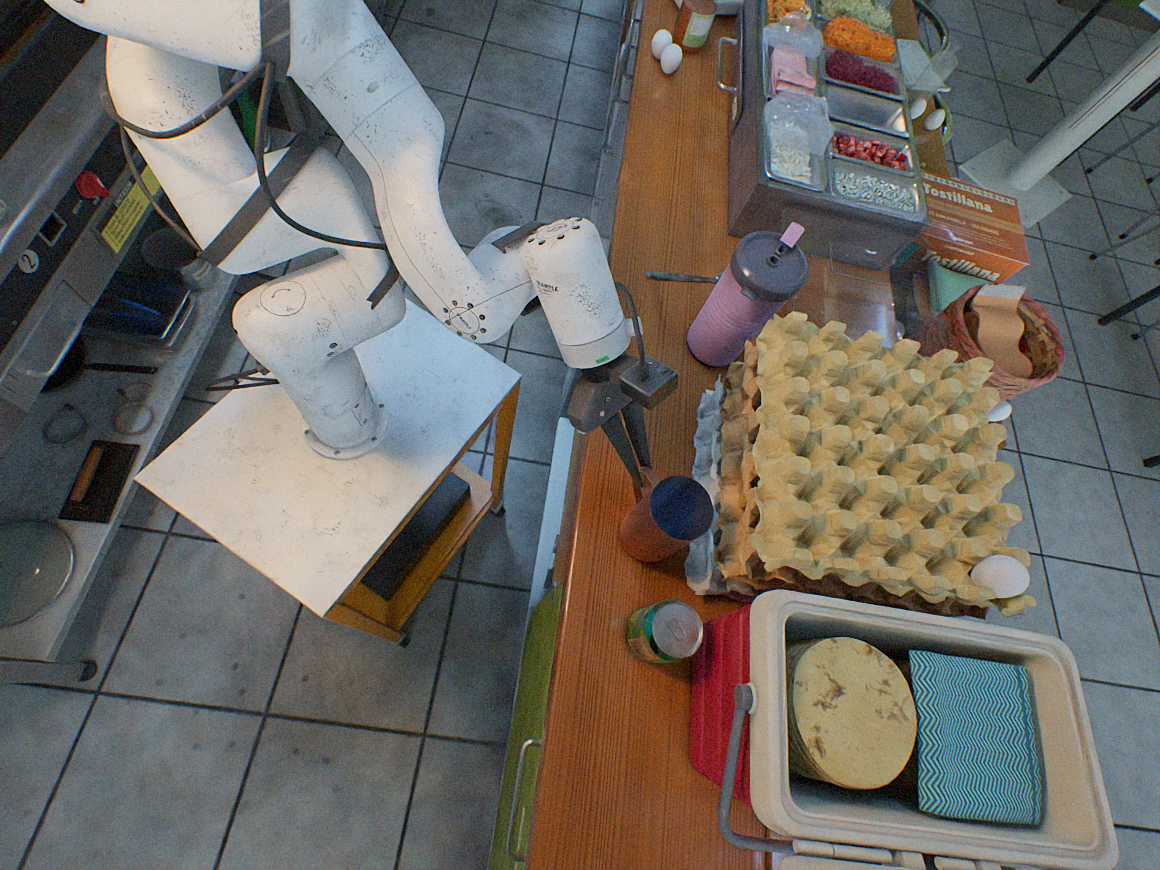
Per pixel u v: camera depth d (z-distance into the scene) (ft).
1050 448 7.154
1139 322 8.420
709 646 2.141
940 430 2.089
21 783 4.184
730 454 2.354
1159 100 11.210
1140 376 7.960
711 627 2.160
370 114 1.499
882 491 1.885
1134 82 7.502
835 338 2.166
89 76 3.436
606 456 2.651
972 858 1.530
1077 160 9.864
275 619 4.900
